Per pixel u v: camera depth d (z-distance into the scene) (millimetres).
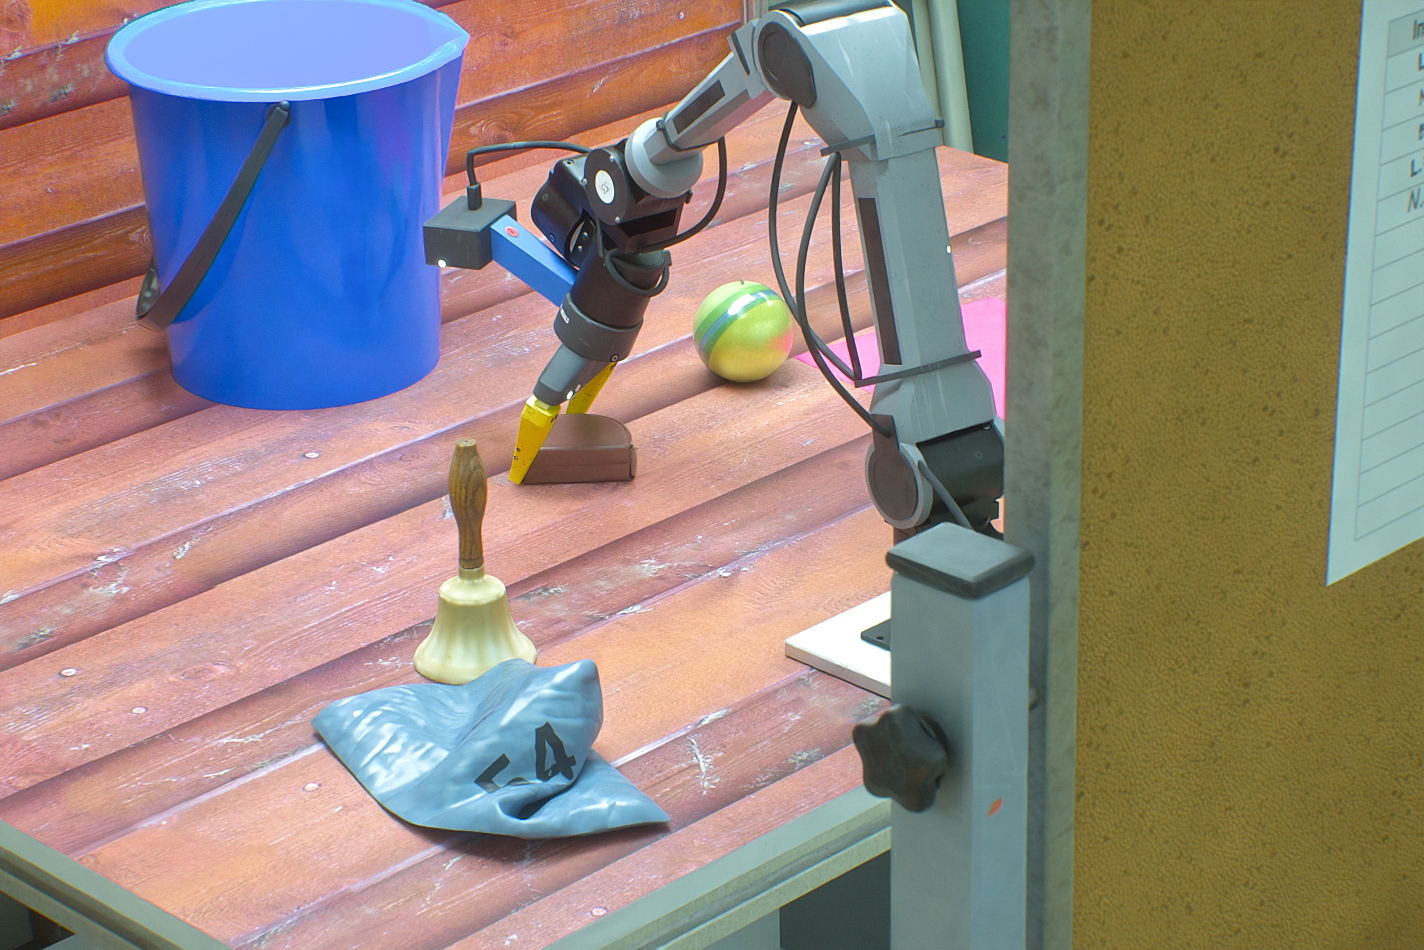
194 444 2875
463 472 2459
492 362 3018
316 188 2854
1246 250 1355
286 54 3053
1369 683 1500
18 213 3065
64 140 3078
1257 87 1333
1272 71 1337
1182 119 1305
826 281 3172
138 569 2669
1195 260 1334
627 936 2248
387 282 2917
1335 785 1502
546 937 2190
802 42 2407
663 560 2665
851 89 2398
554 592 2620
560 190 2741
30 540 2719
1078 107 1253
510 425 2898
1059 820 1358
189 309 2928
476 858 2278
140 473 2826
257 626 2580
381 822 2321
